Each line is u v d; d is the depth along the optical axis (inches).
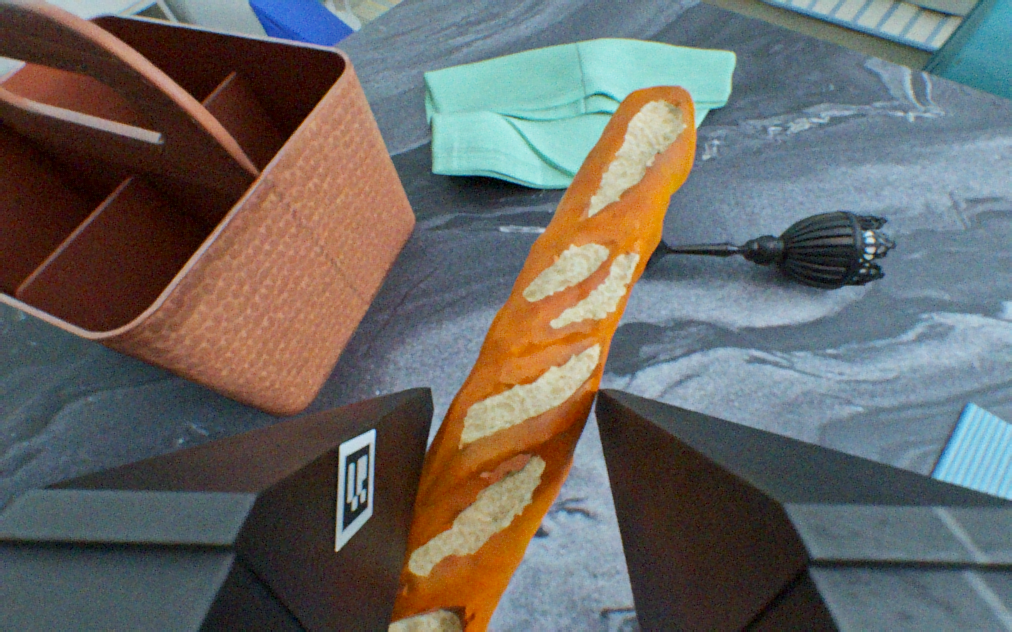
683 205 13.82
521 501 4.46
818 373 10.96
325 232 10.34
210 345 8.23
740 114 15.43
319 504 2.21
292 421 3.08
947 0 31.23
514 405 4.73
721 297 12.20
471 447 4.46
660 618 2.92
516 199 14.62
